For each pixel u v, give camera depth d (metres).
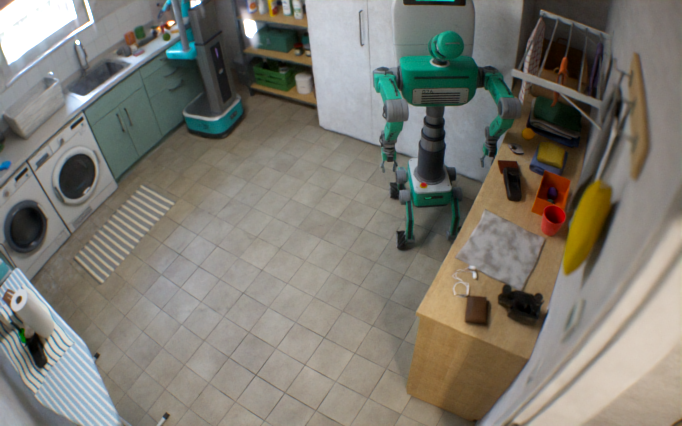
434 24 2.055
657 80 0.671
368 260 2.790
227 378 2.298
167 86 3.520
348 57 2.999
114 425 1.270
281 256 2.859
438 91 2.131
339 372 2.296
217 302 2.647
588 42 2.424
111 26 3.253
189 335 2.494
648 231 0.506
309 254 2.856
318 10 2.830
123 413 2.128
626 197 0.780
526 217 1.789
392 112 1.850
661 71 0.640
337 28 2.863
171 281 2.774
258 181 3.351
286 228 3.016
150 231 3.087
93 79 3.186
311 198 3.189
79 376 1.397
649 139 0.663
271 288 2.697
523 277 1.583
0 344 1.472
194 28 3.009
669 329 0.523
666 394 1.080
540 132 2.144
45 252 2.892
